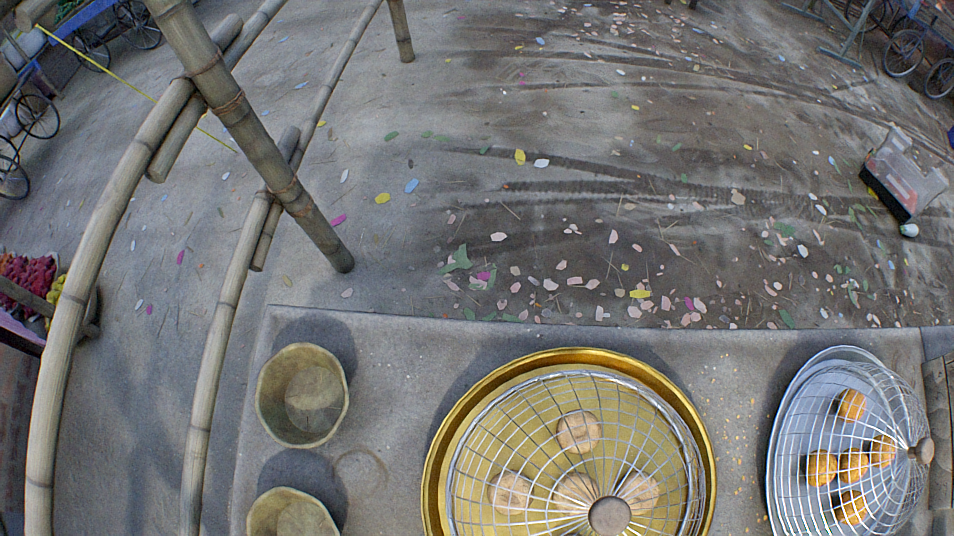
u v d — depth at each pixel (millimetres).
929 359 319
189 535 576
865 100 1828
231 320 813
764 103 1732
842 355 333
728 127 1640
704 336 370
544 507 309
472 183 1527
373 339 386
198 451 664
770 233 1380
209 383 729
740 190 1475
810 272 1295
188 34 491
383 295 1343
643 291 1301
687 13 2145
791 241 1357
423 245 1422
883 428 294
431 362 374
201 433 682
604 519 194
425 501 300
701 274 1319
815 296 1250
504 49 1921
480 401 353
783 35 2114
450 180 1539
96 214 432
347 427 349
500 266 1368
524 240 1409
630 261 1355
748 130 1635
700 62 1875
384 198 1516
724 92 1759
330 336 389
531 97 1736
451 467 322
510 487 306
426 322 392
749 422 327
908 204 1317
